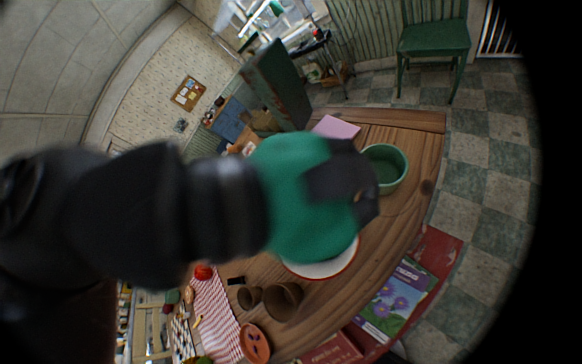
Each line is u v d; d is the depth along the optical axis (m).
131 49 1.131
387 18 0.433
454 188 0.261
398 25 0.416
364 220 0.063
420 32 0.281
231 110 1.831
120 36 0.832
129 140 1.550
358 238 0.139
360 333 0.161
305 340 0.127
